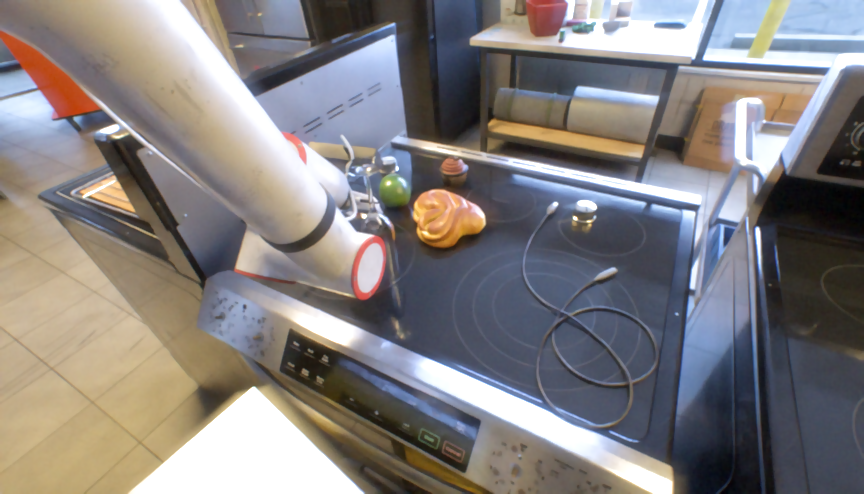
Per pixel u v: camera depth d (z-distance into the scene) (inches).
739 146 37.62
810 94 90.50
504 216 33.22
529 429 19.16
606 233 30.77
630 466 17.72
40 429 60.36
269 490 17.31
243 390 46.93
